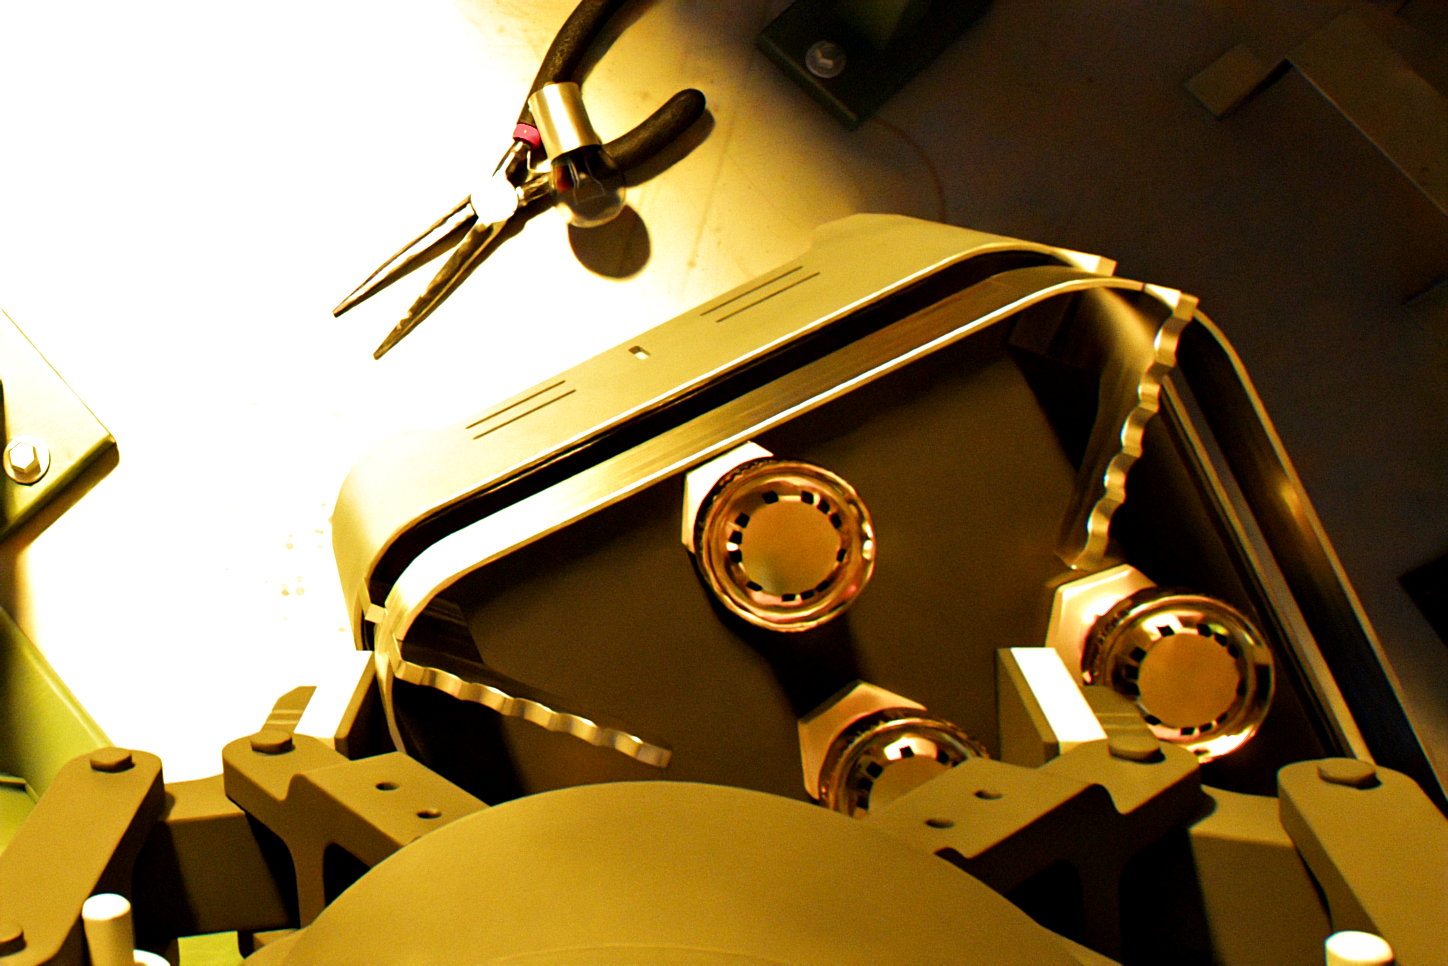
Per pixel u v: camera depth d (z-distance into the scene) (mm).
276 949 190
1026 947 139
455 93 652
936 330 251
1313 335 583
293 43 667
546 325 625
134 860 223
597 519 285
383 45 661
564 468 284
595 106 642
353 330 636
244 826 235
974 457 281
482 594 286
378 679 264
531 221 635
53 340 653
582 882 137
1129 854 201
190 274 651
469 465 293
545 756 287
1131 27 618
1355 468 571
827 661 284
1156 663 259
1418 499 566
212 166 660
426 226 641
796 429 282
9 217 668
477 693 245
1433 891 179
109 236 659
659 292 621
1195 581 280
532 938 130
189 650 616
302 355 636
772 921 130
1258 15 613
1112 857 199
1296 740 280
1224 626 260
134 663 618
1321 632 259
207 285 649
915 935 132
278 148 658
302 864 220
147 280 653
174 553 626
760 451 279
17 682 609
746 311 302
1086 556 238
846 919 131
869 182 619
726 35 641
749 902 132
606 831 145
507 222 634
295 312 641
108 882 211
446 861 149
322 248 645
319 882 216
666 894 133
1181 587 263
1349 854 187
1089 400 279
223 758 239
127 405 642
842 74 619
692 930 128
